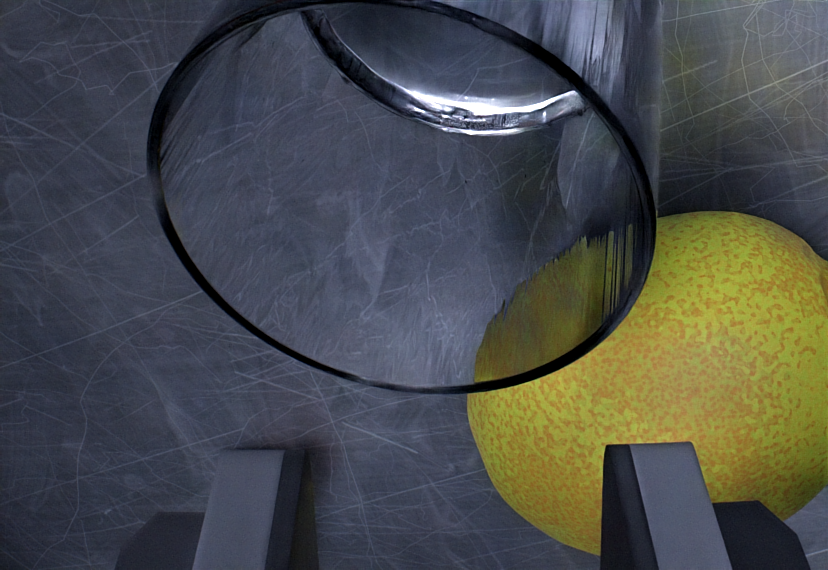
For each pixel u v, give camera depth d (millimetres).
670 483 106
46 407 401
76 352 386
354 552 424
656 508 103
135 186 348
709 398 280
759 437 281
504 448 300
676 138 323
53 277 369
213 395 389
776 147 322
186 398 391
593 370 286
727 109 317
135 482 417
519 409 294
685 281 290
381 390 380
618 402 283
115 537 435
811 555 403
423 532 414
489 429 303
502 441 300
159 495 419
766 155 323
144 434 402
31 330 383
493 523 408
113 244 360
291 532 98
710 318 284
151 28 320
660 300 287
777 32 305
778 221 334
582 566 416
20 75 332
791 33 305
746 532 107
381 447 393
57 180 349
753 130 320
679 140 323
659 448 111
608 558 112
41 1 319
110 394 394
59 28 323
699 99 316
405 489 403
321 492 408
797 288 293
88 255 363
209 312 370
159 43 322
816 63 308
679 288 289
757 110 317
